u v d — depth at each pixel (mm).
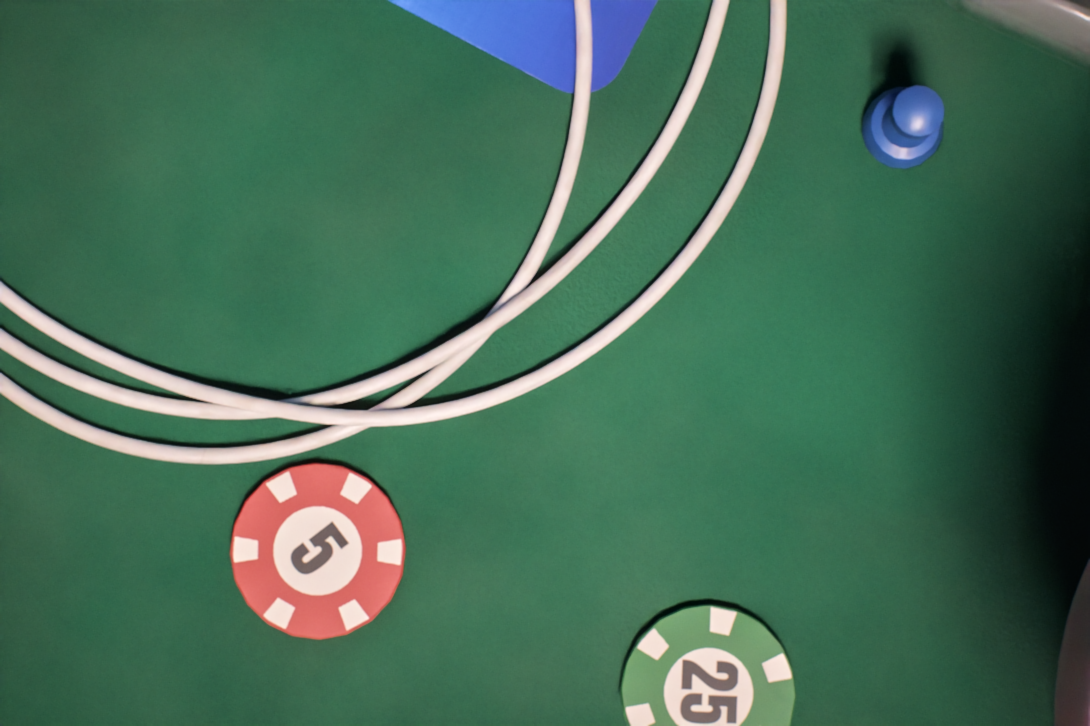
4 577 617
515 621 617
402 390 617
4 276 621
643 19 624
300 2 625
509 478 619
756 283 621
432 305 621
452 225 622
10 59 624
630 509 618
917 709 615
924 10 625
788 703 612
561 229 622
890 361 620
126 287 621
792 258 622
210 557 617
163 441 619
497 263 622
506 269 621
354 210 622
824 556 618
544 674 616
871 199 623
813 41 625
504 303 617
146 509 618
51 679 615
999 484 619
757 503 618
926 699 616
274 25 625
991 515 618
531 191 623
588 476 619
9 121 623
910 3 626
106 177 623
